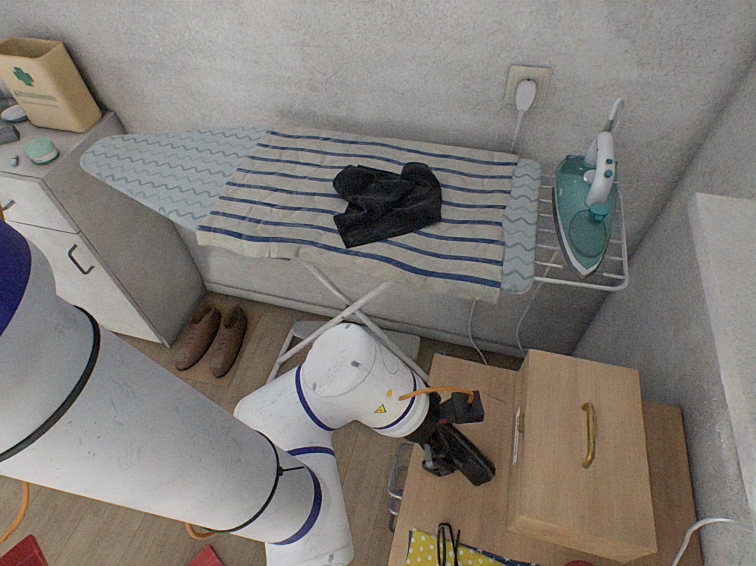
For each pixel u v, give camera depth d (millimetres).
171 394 286
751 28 777
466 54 939
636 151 998
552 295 1427
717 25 787
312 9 954
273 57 1063
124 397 246
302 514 463
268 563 509
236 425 364
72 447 226
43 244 1392
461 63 955
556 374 754
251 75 1116
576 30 851
